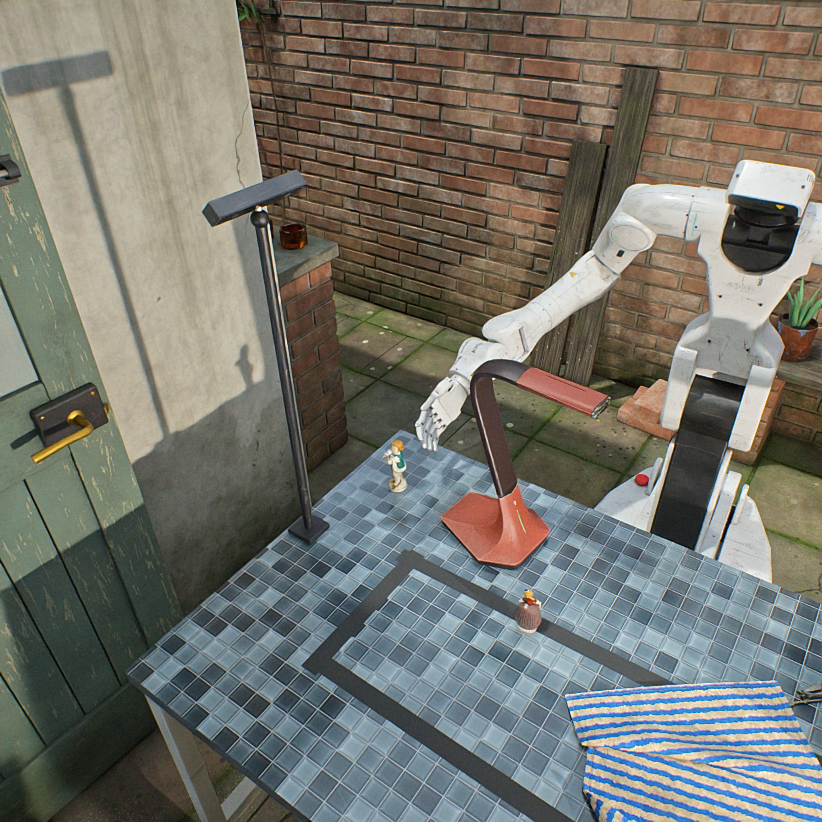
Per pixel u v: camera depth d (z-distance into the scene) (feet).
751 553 6.112
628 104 8.282
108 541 5.061
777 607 4.040
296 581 4.282
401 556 4.423
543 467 8.980
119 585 5.344
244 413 6.626
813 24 7.019
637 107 8.236
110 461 4.821
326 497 4.877
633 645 3.860
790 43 7.201
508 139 9.556
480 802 3.213
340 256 12.624
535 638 3.912
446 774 3.319
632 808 3.163
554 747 3.411
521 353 5.141
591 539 4.499
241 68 5.323
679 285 9.198
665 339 9.681
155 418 5.764
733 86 7.696
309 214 12.527
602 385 10.438
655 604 4.078
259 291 6.257
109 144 4.669
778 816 3.120
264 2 10.797
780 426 9.330
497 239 10.464
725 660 3.771
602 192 8.796
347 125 11.048
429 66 9.728
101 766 5.866
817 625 3.935
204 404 6.163
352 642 3.921
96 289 4.942
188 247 5.469
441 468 5.094
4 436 4.173
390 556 4.426
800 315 7.869
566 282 5.309
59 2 4.132
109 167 4.723
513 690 3.660
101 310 5.029
